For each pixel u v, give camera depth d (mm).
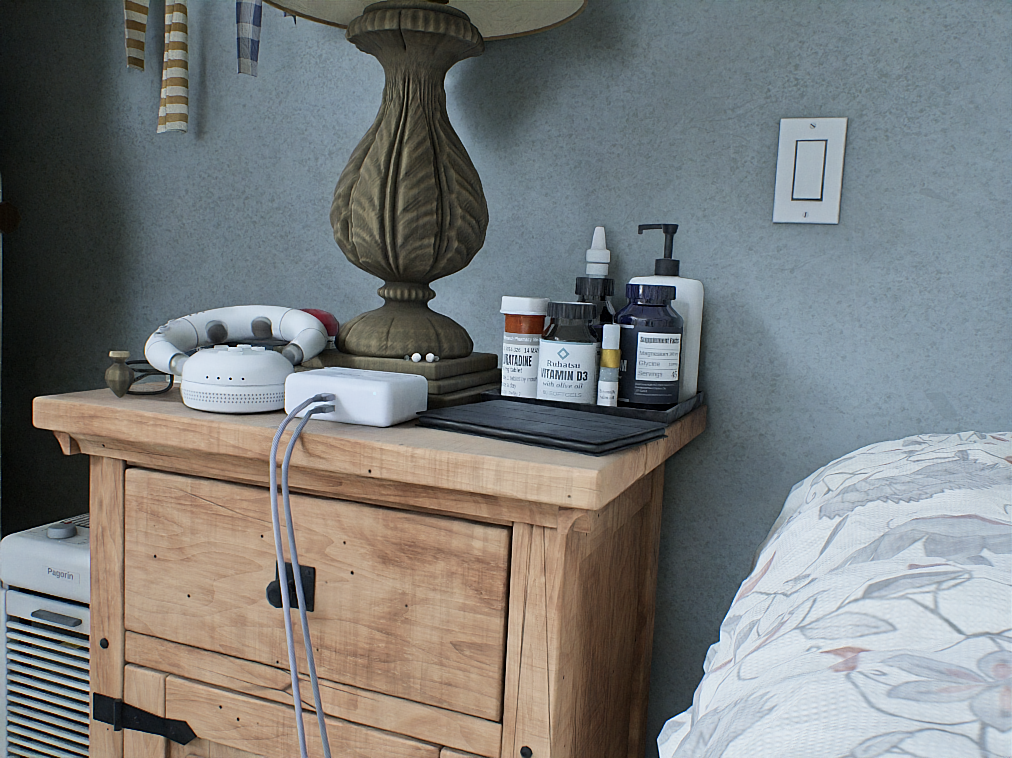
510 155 1154
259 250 1310
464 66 1168
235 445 783
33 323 1489
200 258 1350
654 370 929
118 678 903
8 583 1137
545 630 725
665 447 860
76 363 1460
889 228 994
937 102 967
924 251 983
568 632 742
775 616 524
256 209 1306
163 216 1370
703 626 1107
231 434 783
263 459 774
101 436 842
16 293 1498
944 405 988
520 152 1148
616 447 743
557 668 725
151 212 1378
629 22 1084
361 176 931
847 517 581
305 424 765
